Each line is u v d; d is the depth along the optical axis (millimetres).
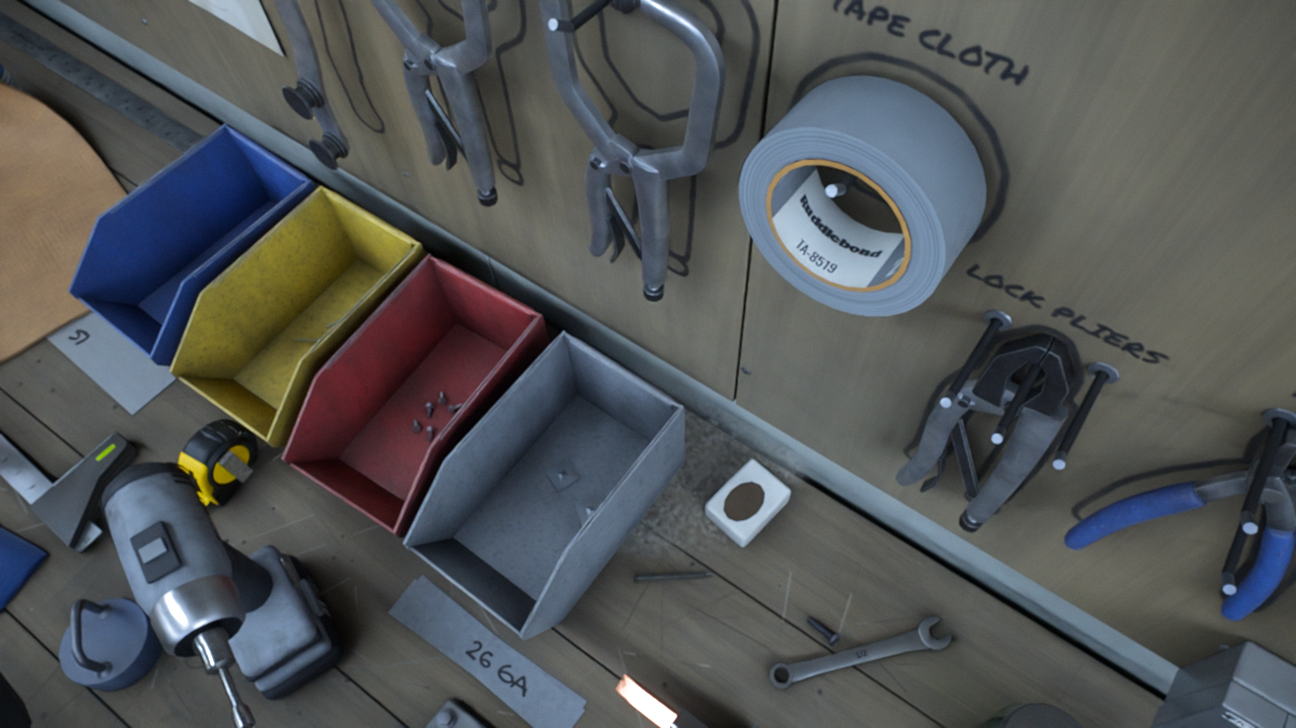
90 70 1212
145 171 1121
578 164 671
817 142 418
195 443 850
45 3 1291
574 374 897
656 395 801
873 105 416
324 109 776
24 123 1132
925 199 403
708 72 458
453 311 965
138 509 632
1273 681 592
